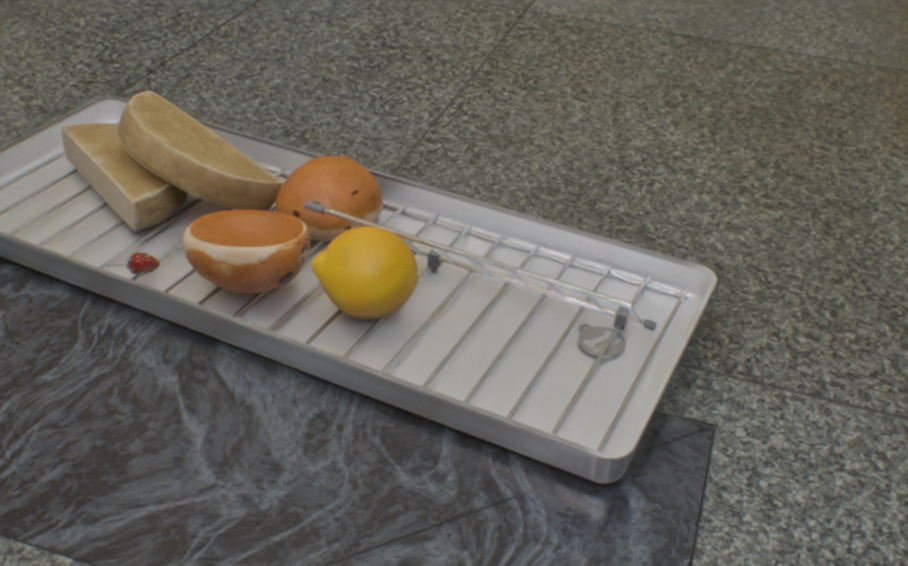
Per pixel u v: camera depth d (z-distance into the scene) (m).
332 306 0.678
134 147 0.726
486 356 0.642
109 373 0.618
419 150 0.877
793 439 0.597
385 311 0.643
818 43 1.134
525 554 0.517
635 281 0.713
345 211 0.723
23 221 0.748
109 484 0.543
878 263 0.760
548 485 0.560
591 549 0.521
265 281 0.651
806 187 0.854
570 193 0.827
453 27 1.123
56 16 1.096
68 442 0.568
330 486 0.549
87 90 0.946
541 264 0.732
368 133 0.900
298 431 0.583
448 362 0.635
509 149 0.886
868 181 0.868
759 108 0.982
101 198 0.780
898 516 0.550
